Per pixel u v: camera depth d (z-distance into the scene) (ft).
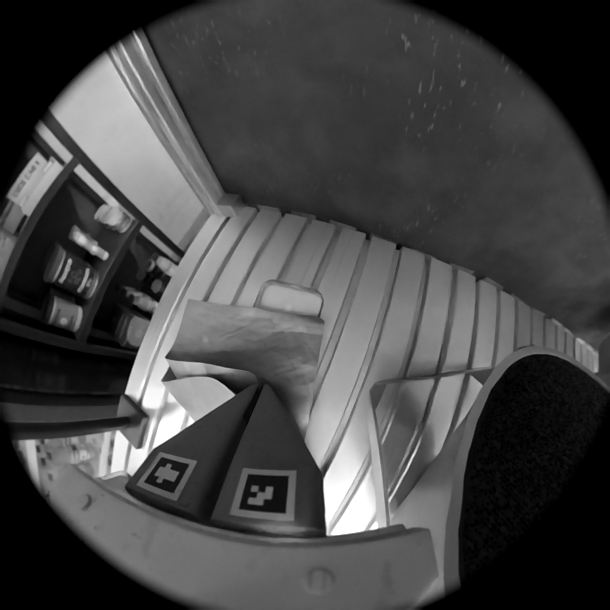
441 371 0.608
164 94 0.327
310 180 0.669
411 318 0.676
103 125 1.133
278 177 0.702
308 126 0.453
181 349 0.707
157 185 2.567
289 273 0.778
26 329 0.702
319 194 0.723
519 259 0.493
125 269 2.619
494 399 0.186
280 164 0.634
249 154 0.620
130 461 0.572
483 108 0.187
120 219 1.591
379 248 0.776
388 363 0.638
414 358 0.632
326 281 0.753
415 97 0.256
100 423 0.448
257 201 0.893
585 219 0.173
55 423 0.260
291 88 0.341
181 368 0.535
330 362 0.664
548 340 0.541
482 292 0.669
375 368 0.638
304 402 0.577
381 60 0.203
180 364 0.532
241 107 0.423
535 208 0.300
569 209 0.207
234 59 0.259
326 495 0.509
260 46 0.221
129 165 1.894
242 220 0.896
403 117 0.320
